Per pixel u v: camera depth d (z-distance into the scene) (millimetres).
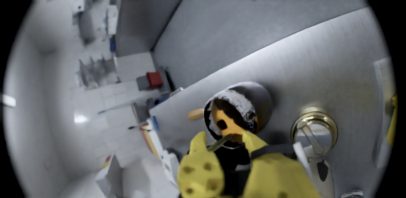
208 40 1324
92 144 1568
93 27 1456
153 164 1286
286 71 155
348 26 57
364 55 52
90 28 1428
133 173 1153
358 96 73
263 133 219
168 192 712
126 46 1873
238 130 162
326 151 96
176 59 1954
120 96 2029
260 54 178
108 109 1806
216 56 1321
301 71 136
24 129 431
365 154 62
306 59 125
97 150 1603
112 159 1060
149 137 1209
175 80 2186
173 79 2232
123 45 1797
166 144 767
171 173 607
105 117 1800
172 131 593
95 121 1674
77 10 830
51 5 457
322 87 117
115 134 1865
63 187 829
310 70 125
